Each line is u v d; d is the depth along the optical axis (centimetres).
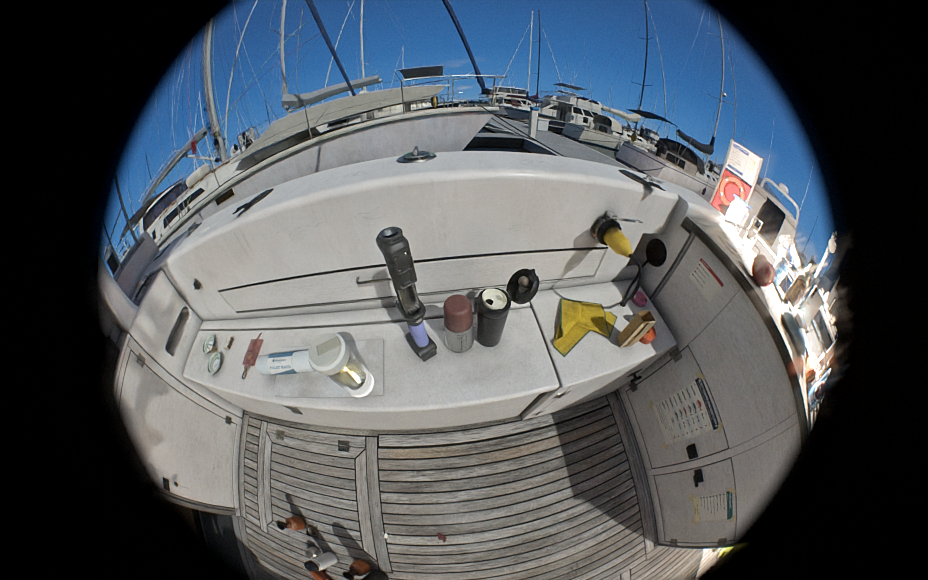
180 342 36.9
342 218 42.8
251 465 48.9
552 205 48.3
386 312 63.6
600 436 73.2
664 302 61.8
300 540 30.0
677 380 52.7
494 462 70.3
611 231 49.1
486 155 51.0
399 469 66.8
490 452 73.3
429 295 65.1
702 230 40.9
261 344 51.9
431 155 49.5
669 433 50.1
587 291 69.6
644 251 70.3
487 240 53.6
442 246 53.0
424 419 64.3
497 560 38.2
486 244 54.4
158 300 25.7
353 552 34.5
